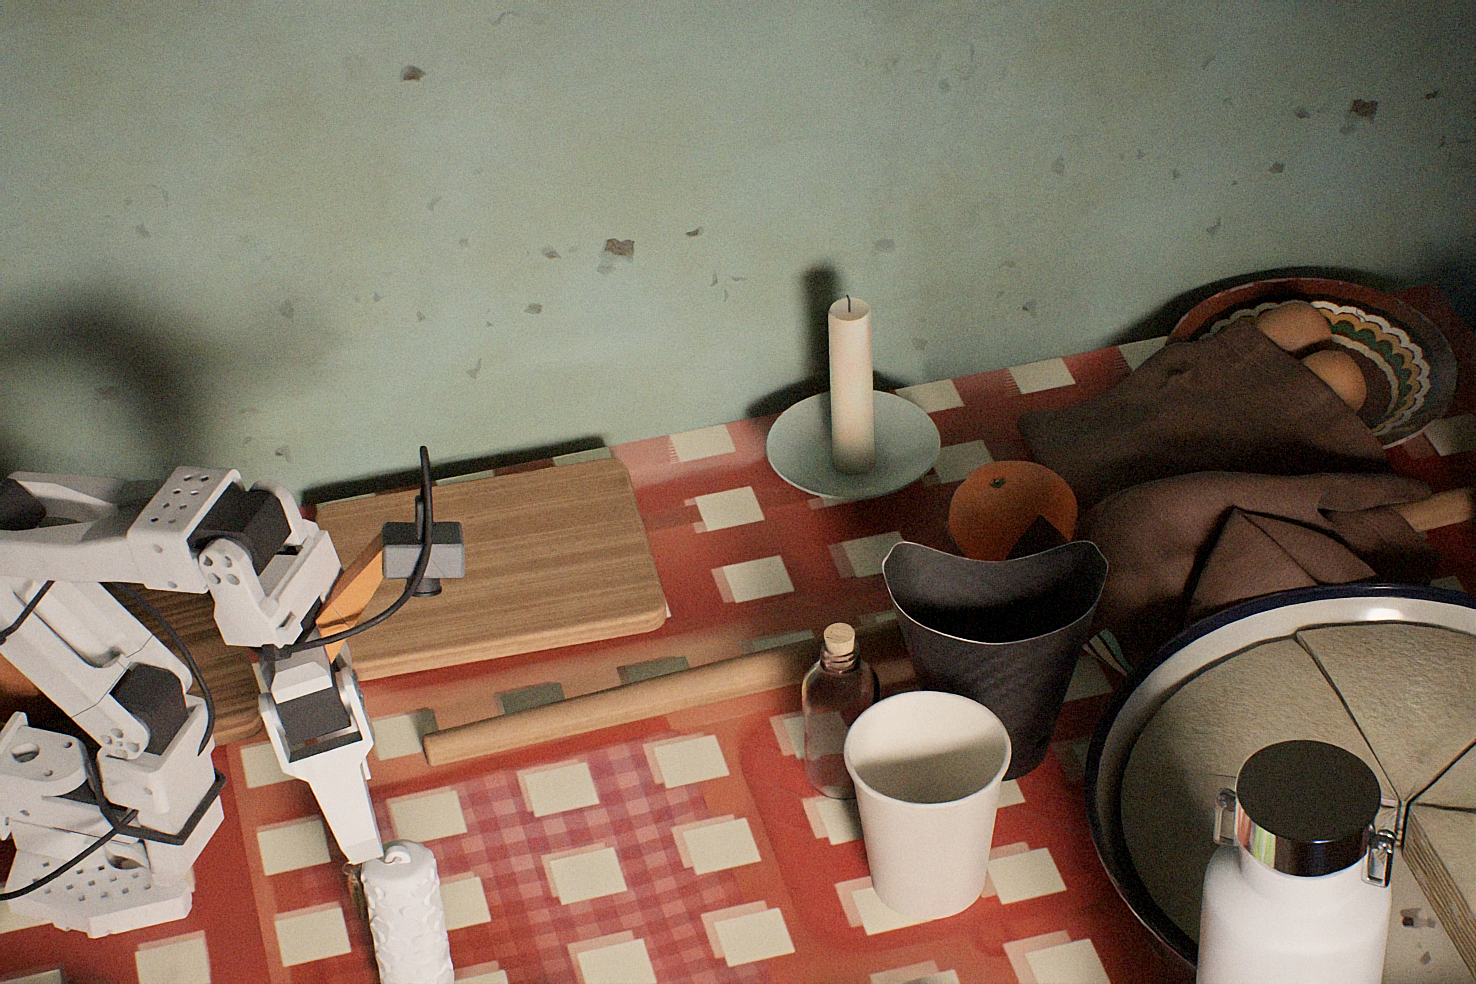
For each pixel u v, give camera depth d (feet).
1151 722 5.151
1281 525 5.358
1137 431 5.724
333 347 5.707
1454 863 4.837
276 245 5.534
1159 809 4.961
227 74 5.290
